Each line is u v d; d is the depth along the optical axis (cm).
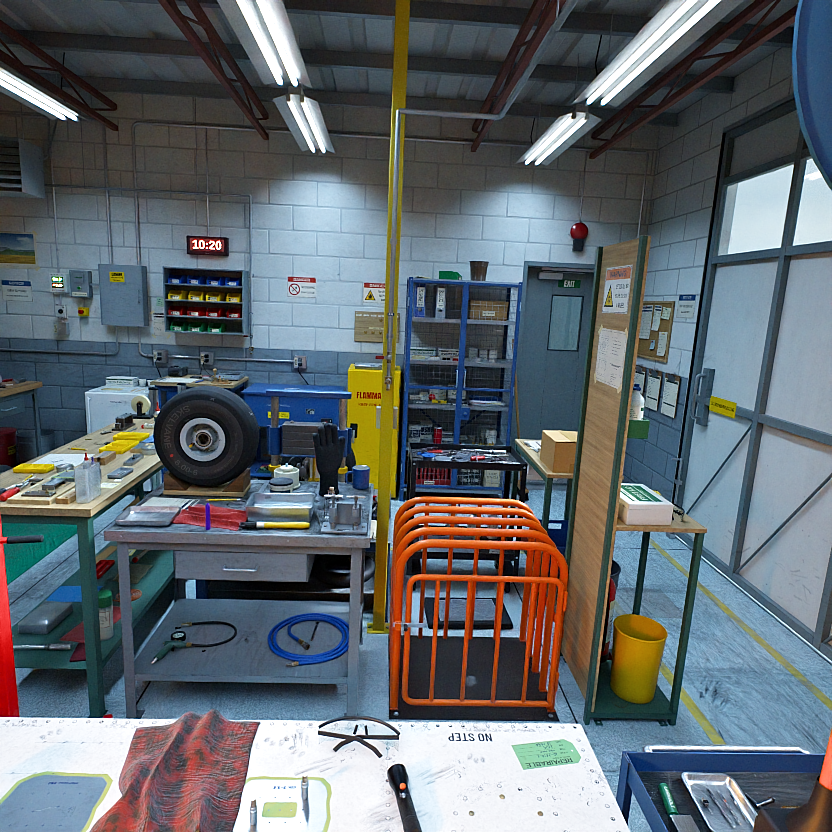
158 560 316.2
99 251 487.3
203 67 407.5
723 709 250.7
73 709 232.9
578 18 307.8
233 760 103.9
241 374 493.2
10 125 465.9
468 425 528.7
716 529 391.8
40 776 99.0
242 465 248.8
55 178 474.9
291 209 486.6
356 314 504.0
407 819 91.0
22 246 483.8
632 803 200.6
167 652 237.5
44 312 495.0
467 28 331.8
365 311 503.8
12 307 493.1
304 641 247.8
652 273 489.2
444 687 255.7
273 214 486.8
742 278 373.4
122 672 256.7
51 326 497.4
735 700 257.0
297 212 487.3
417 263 499.2
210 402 242.1
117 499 236.7
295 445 289.1
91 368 505.6
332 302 502.8
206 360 499.4
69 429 515.2
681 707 250.8
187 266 492.2
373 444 481.6
